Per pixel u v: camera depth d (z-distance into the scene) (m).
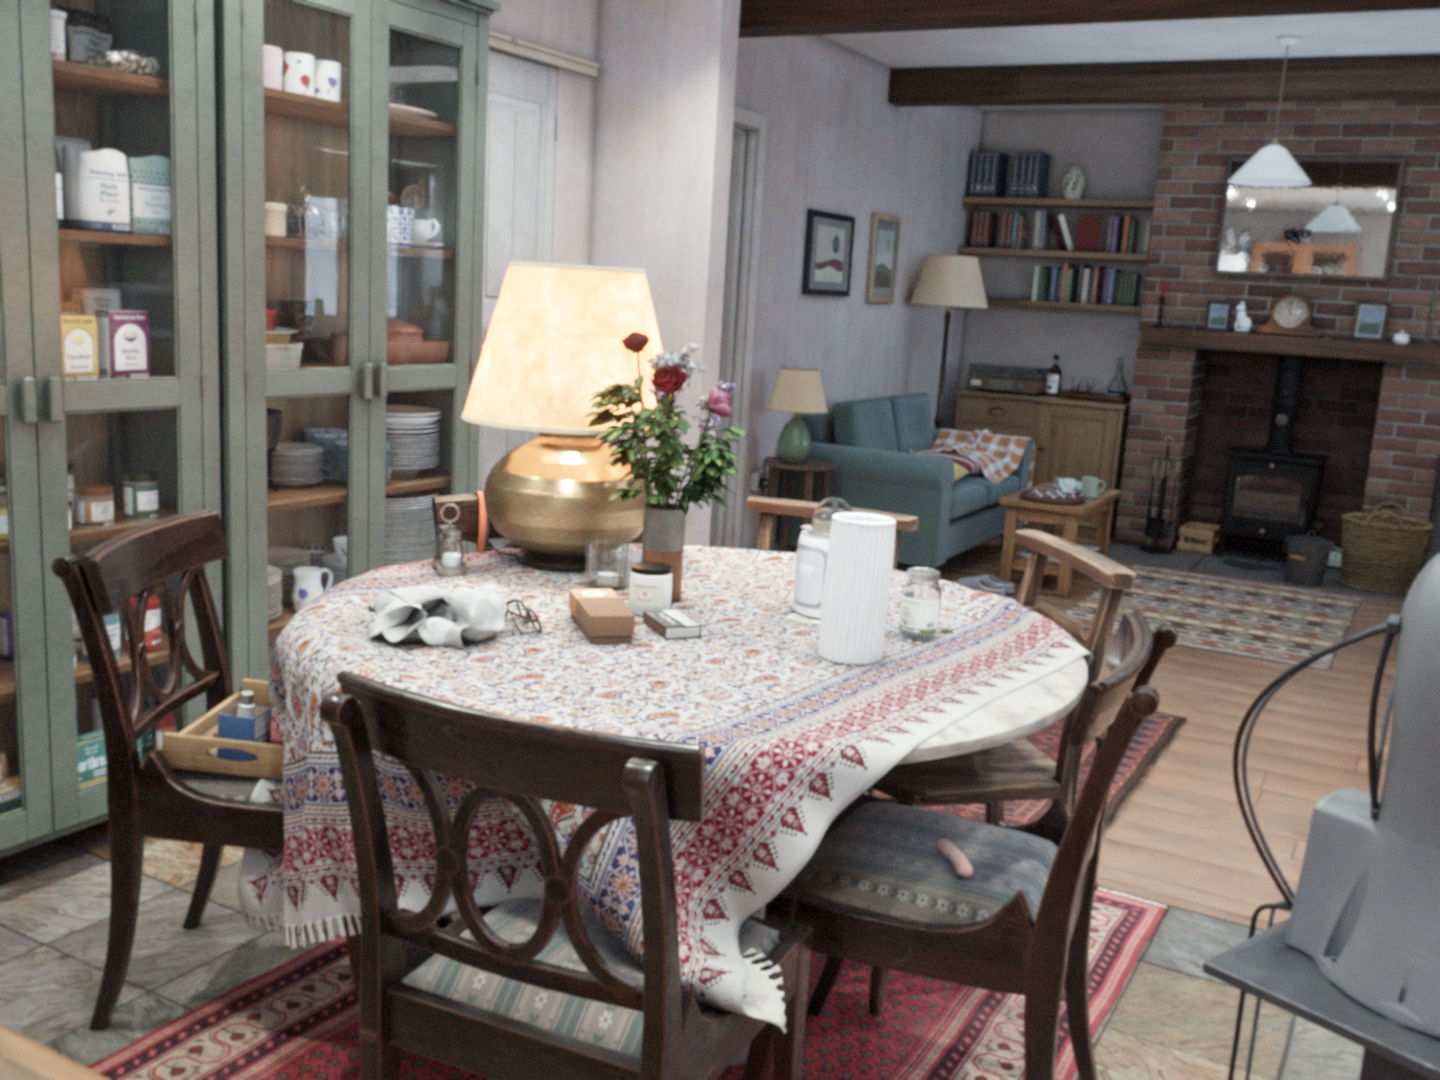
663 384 2.269
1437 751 1.170
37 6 2.507
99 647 2.161
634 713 1.814
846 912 1.947
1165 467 7.405
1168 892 3.108
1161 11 4.345
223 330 2.992
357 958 2.229
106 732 2.188
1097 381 8.128
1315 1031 2.540
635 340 2.322
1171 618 5.884
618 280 2.540
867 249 6.992
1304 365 7.525
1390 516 7.003
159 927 2.672
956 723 1.856
